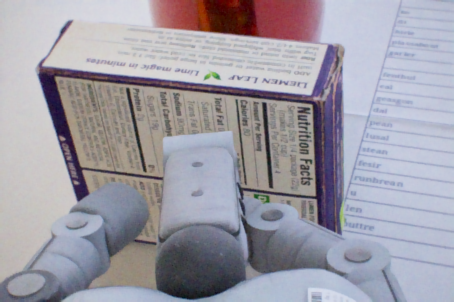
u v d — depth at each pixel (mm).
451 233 274
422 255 268
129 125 242
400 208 284
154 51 239
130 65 235
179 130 238
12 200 304
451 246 270
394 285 179
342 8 373
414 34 355
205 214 142
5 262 282
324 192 241
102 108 240
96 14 388
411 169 297
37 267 195
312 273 130
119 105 238
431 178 293
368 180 295
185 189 151
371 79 335
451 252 268
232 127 232
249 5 289
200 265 131
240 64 231
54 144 324
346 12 371
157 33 245
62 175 311
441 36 352
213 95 226
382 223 280
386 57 345
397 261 267
